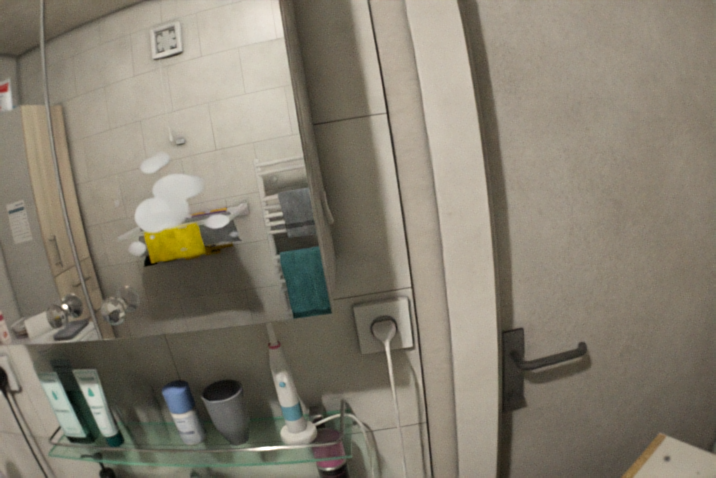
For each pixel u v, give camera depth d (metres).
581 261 0.756
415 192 0.639
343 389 0.699
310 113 0.588
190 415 0.632
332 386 0.698
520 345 0.783
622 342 0.799
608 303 0.777
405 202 0.642
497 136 0.704
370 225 0.639
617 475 0.897
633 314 0.785
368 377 0.695
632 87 0.682
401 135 0.621
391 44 0.591
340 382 0.696
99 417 0.618
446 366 0.704
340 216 0.635
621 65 0.673
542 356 0.798
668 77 0.675
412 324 0.675
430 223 0.650
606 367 0.812
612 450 0.872
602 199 0.730
